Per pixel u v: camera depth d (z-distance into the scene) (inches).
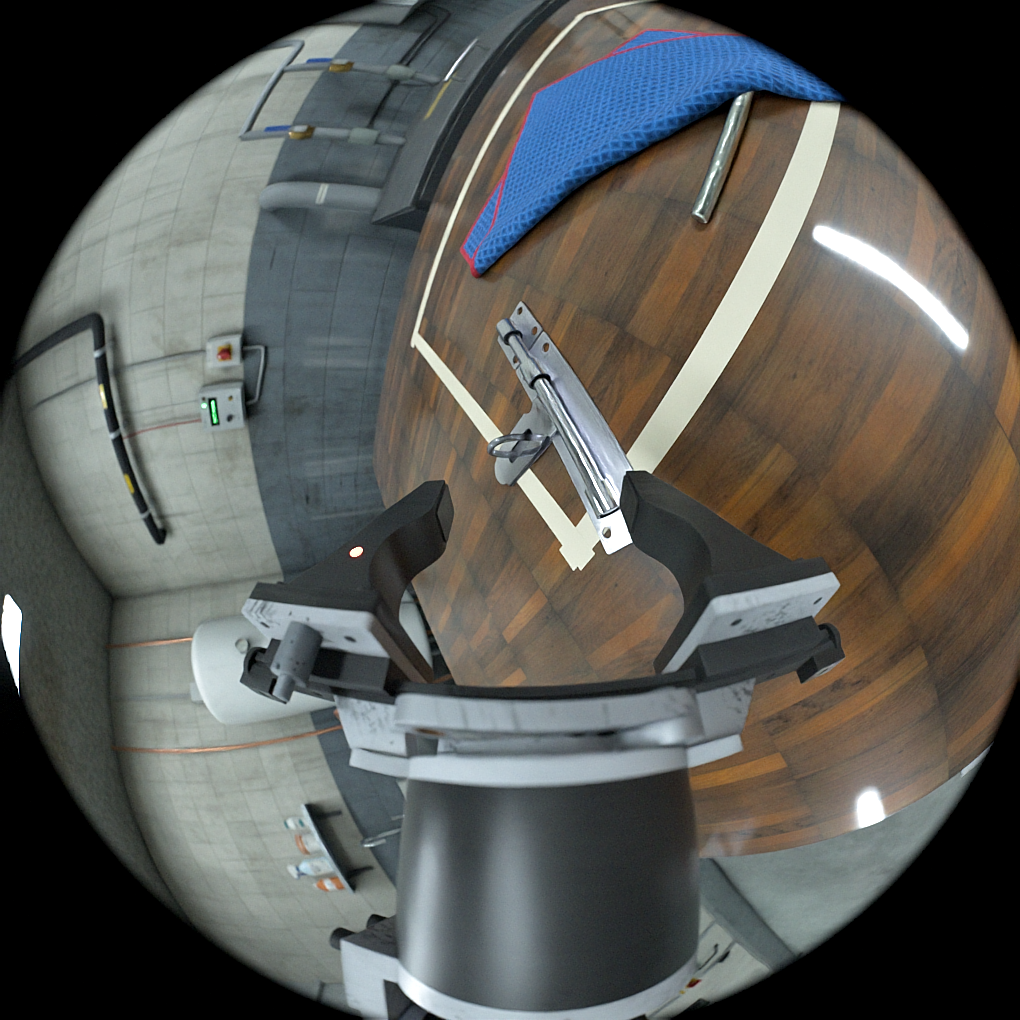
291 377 42.80
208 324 26.71
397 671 2.60
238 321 30.11
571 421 6.83
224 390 34.06
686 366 4.75
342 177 22.47
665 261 4.44
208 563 54.48
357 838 34.58
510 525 9.83
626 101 2.74
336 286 36.29
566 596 8.14
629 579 6.45
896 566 2.13
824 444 3.07
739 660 2.13
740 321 3.71
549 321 7.27
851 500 2.79
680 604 5.47
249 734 40.32
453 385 11.88
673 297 4.57
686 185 3.34
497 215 7.91
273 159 13.47
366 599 2.42
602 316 5.97
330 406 51.28
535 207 6.01
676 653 2.77
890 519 2.23
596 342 6.26
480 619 12.43
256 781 33.36
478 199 8.94
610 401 6.26
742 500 4.34
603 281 5.71
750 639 2.26
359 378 50.76
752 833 3.22
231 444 42.95
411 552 4.14
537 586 9.10
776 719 3.64
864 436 2.48
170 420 31.05
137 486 29.31
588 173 4.54
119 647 27.87
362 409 55.69
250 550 61.04
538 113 4.99
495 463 9.81
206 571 55.28
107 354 13.63
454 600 14.38
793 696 3.44
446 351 12.17
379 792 44.97
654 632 6.00
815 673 1.98
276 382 41.61
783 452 3.65
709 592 2.23
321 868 23.51
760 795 3.45
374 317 43.90
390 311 44.60
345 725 2.15
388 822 40.29
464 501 12.18
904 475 1.97
